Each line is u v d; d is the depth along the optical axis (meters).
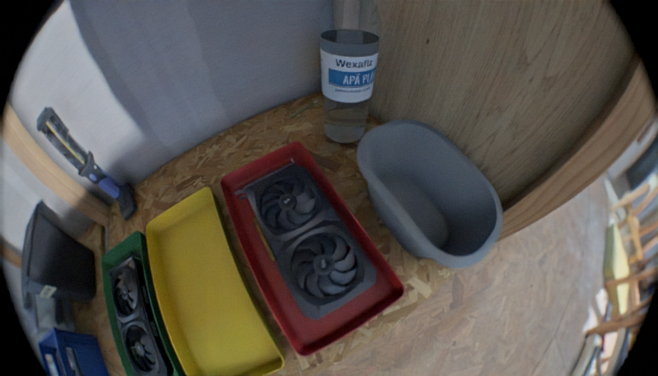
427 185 0.346
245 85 0.416
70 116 0.141
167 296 0.244
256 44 0.347
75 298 0.147
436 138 0.291
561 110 0.124
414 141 0.319
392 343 0.385
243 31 0.306
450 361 0.341
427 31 0.248
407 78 0.355
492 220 0.221
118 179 0.340
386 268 0.272
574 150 0.112
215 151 0.421
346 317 0.259
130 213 0.320
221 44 0.302
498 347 0.333
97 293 0.218
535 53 0.119
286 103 0.502
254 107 0.482
